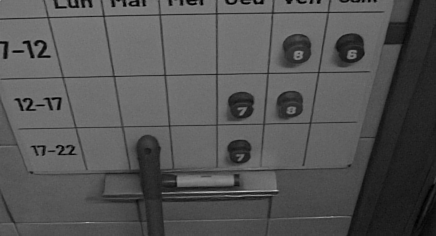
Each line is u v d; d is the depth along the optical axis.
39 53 0.761
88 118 0.851
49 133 0.872
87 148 0.899
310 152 0.920
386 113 0.853
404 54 0.768
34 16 0.718
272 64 0.786
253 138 0.892
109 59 0.772
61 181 0.972
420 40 0.743
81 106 0.833
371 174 0.945
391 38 0.764
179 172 0.947
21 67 0.777
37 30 0.734
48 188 0.985
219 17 0.728
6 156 0.922
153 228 0.922
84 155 0.911
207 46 0.761
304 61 0.758
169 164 0.932
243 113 0.824
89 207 1.027
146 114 0.849
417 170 0.957
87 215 1.045
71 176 0.963
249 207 1.038
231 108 0.817
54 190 0.989
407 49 0.758
